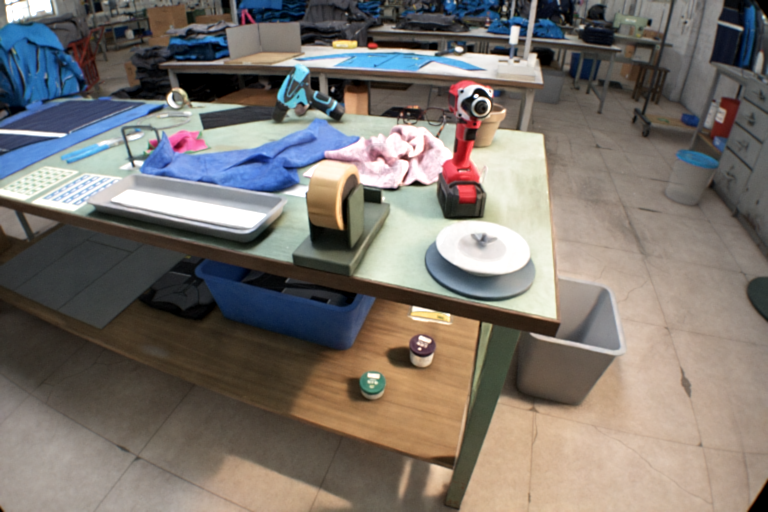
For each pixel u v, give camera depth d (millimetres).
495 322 539
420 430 945
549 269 598
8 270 1458
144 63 3046
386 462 1092
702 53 4219
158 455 1088
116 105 1465
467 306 540
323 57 2701
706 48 4110
